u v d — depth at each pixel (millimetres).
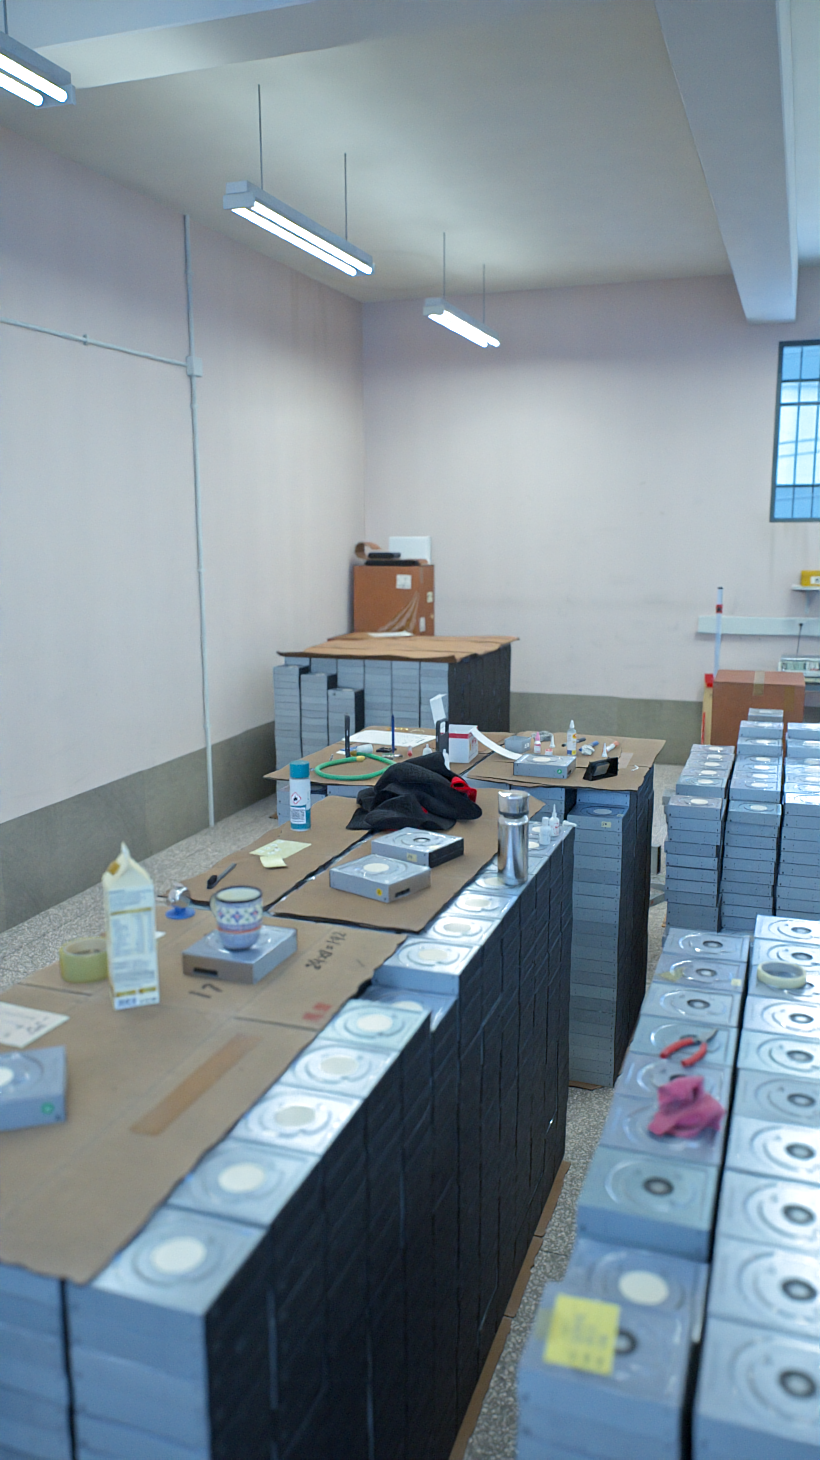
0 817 4802
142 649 5768
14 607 4810
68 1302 1192
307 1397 1412
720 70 3207
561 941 2867
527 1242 2688
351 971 1973
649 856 4010
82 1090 1563
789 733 4494
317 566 7787
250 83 4143
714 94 3387
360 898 2338
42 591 4981
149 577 5791
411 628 8169
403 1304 1762
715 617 7774
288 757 6613
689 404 7624
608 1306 1255
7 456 4713
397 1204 1712
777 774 4059
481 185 5417
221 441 6418
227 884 2436
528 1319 2479
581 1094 3450
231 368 6479
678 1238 1405
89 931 4859
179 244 5880
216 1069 1618
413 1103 1761
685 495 7740
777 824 3672
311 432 7567
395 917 2227
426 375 8212
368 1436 1648
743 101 3445
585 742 3943
